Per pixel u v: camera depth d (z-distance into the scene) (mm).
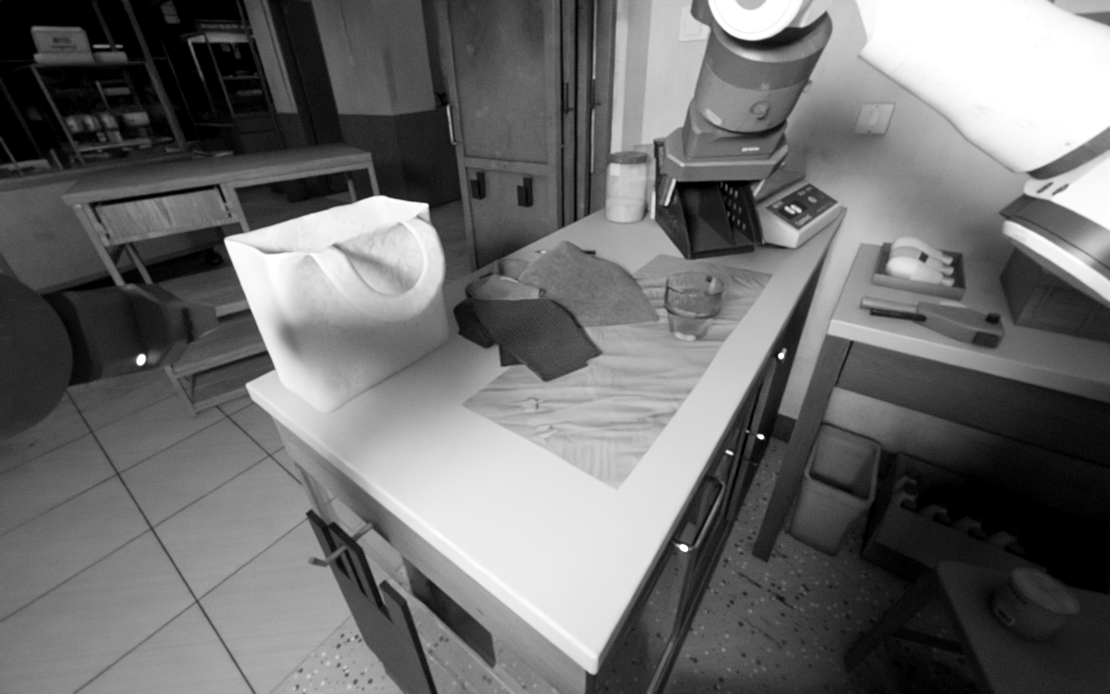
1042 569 1012
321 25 4242
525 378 627
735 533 1383
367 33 3918
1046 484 1258
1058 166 267
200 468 1728
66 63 2689
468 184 1629
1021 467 1277
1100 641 706
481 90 1421
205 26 5738
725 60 352
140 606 1279
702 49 1320
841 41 1129
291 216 4856
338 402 584
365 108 4364
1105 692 651
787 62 333
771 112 374
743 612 1186
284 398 616
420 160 4553
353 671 1113
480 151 1531
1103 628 721
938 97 285
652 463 485
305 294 511
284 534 1459
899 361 879
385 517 543
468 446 520
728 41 344
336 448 528
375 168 4675
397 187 4584
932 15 263
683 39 1331
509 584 379
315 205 5225
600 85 1366
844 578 1250
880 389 921
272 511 1539
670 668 1031
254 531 1474
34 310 211
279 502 1570
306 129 5216
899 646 1102
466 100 1475
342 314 557
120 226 1598
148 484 1671
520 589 375
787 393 1610
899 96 1107
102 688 1108
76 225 2899
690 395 579
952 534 1101
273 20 4668
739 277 876
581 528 421
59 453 1839
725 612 1188
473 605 481
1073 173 261
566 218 1499
